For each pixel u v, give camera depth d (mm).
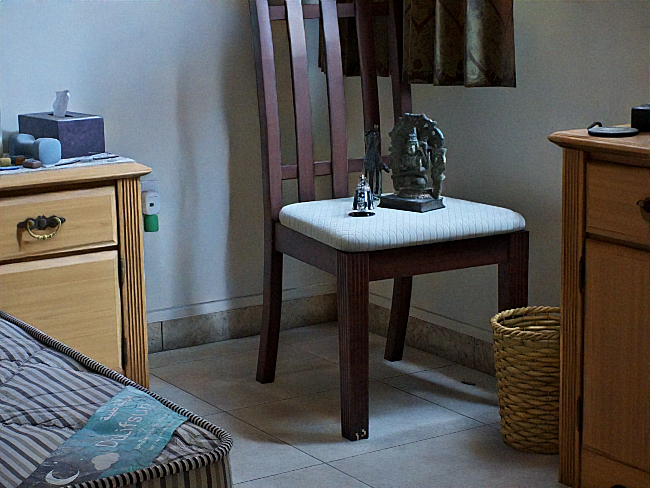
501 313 3220
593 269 2789
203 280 4026
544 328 3271
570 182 2817
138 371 3503
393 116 3941
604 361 2794
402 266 3217
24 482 1583
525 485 2940
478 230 3276
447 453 3134
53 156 3420
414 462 3083
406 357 3872
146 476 1615
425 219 3263
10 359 2089
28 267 3313
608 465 2831
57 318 3366
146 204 3825
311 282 4217
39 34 3667
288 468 3062
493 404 3462
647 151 2608
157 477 1624
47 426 1789
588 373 2836
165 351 3975
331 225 3229
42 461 1650
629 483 2788
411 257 3224
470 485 2946
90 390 1911
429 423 3333
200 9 3895
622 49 3191
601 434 2826
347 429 3232
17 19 3630
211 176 3989
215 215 4015
